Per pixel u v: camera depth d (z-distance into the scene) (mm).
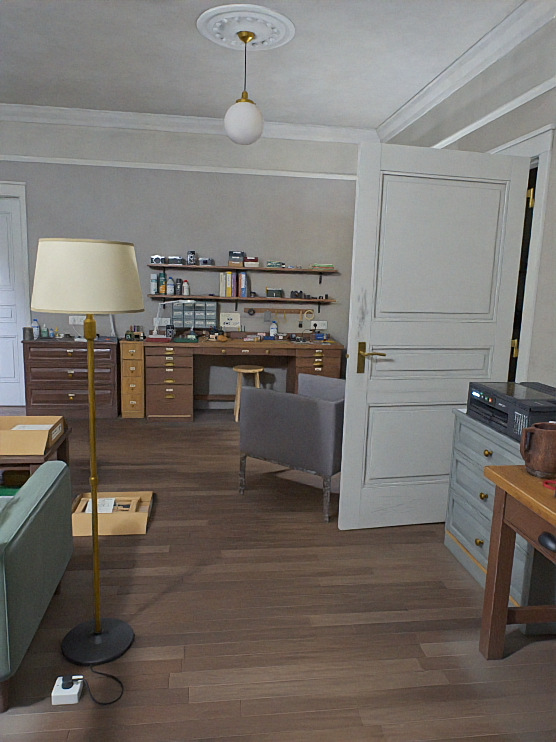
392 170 2782
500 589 2010
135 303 1820
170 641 2107
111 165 5271
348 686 1903
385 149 2755
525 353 3013
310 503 3442
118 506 3224
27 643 1782
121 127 5219
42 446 2870
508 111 3228
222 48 3623
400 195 2821
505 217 2976
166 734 1681
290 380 5556
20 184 5179
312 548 2869
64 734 1669
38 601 1892
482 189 2921
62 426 3218
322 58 3736
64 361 5163
